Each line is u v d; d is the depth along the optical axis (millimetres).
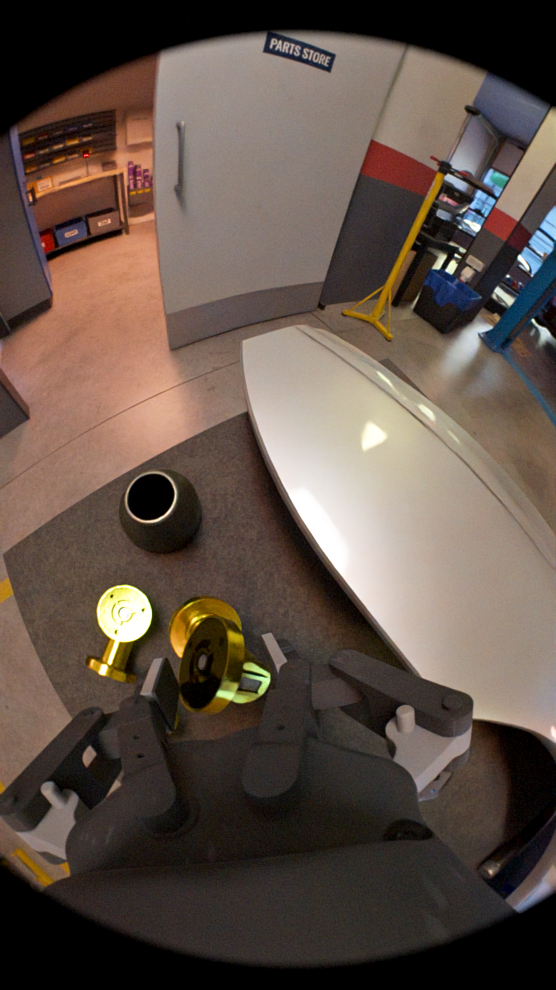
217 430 350
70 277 1645
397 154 798
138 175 1667
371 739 241
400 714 59
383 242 1506
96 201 1707
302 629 280
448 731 50
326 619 288
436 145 738
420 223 1105
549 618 176
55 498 989
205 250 979
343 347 285
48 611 224
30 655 721
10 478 957
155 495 302
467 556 189
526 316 1930
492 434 1710
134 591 231
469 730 50
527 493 1579
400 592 173
